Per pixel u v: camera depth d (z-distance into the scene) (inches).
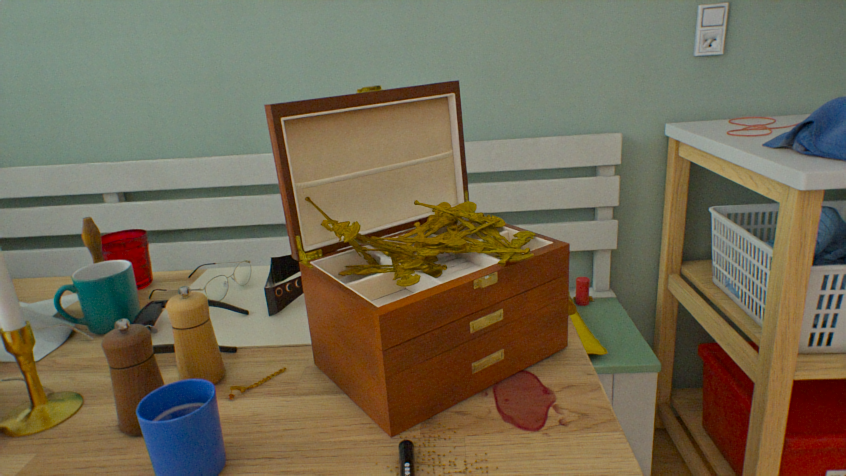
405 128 30.29
